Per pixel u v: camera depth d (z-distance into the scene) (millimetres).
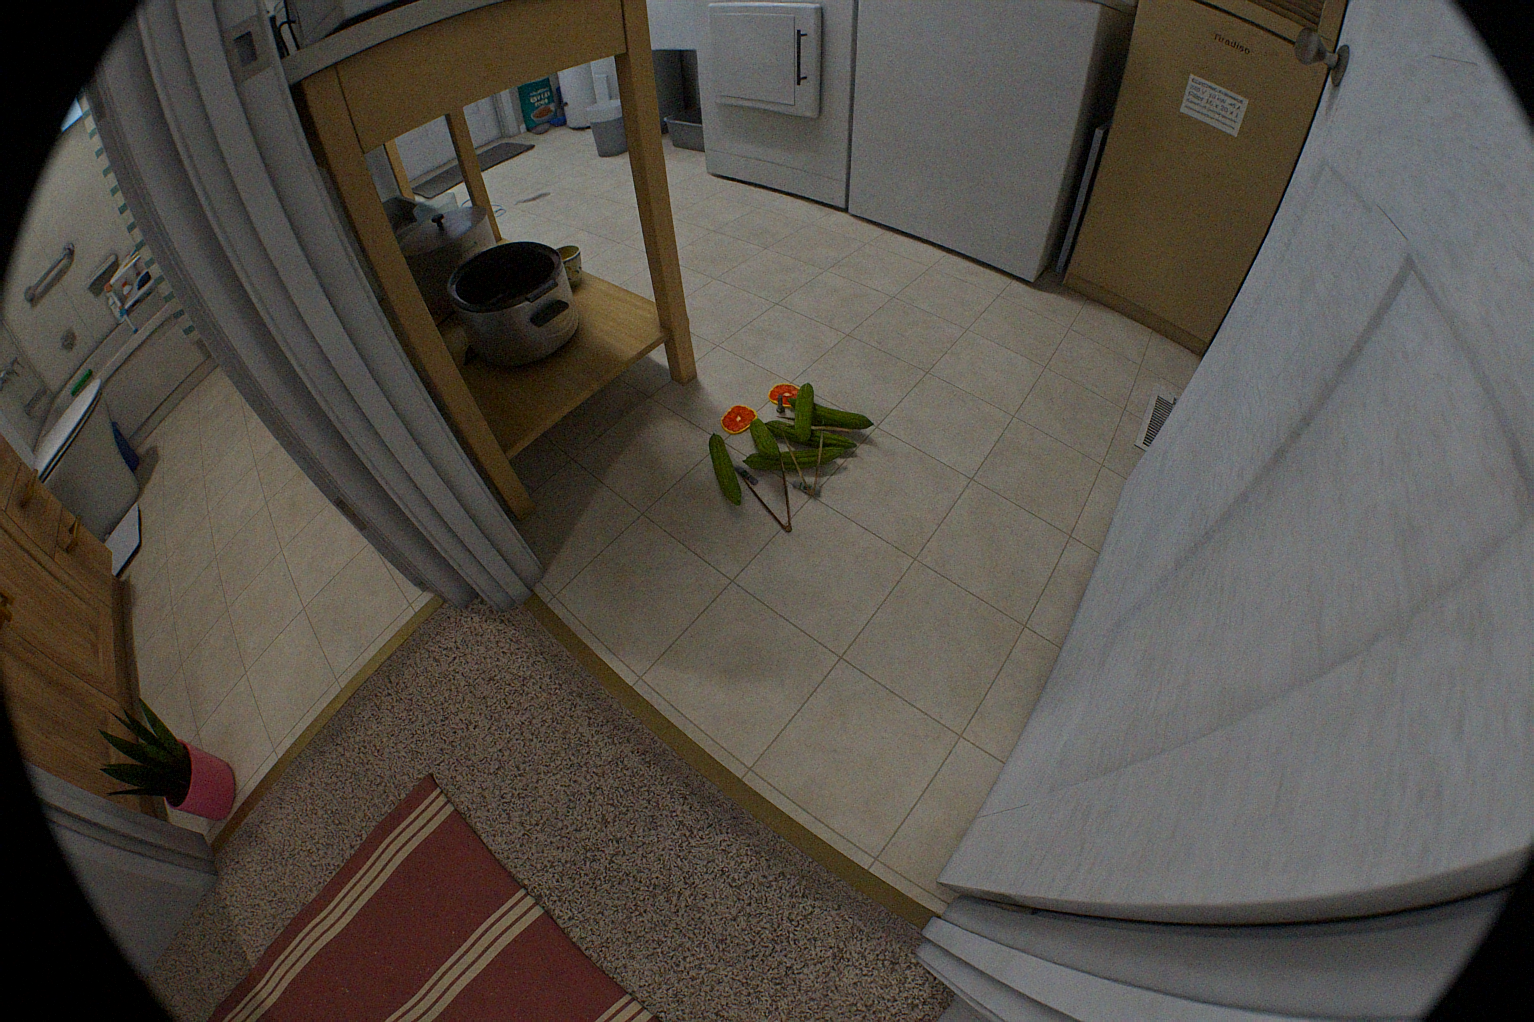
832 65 1388
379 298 1275
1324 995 78
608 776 739
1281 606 256
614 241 1694
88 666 484
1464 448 122
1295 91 694
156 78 135
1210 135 933
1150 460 879
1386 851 83
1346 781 125
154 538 943
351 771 685
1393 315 209
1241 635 292
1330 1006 71
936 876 647
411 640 848
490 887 604
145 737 440
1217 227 1081
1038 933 352
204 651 767
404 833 633
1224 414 546
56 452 614
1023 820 496
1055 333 1385
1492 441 104
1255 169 905
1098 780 390
